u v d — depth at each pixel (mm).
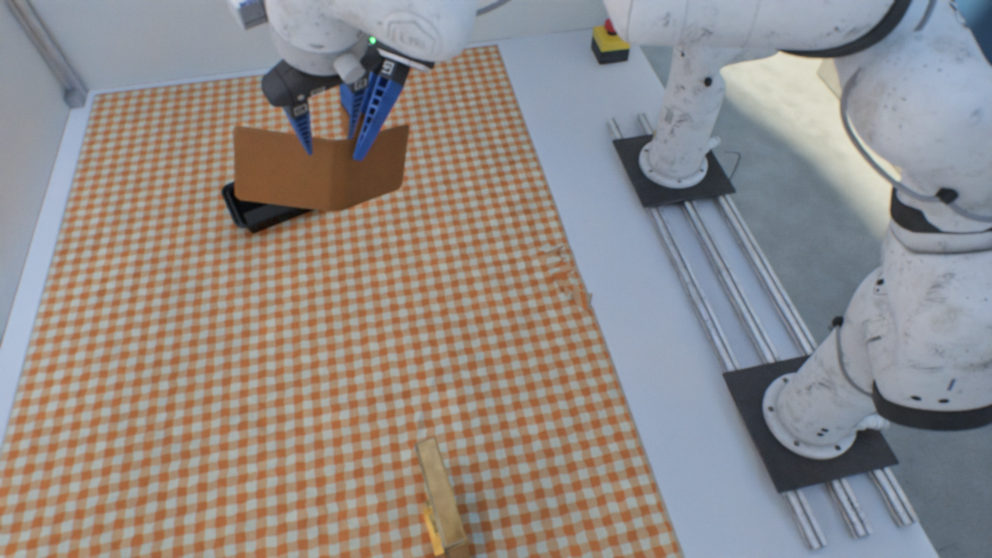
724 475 827
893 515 793
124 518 784
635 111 1266
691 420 872
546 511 796
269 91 513
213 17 1225
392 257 1036
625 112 1264
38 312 964
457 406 880
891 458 816
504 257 1039
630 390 899
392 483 814
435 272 1019
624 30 390
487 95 1290
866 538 781
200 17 1220
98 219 1078
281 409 874
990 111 365
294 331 949
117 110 1250
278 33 451
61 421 859
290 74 509
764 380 881
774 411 843
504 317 969
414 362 921
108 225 1070
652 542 775
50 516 784
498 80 1320
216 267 1020
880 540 780
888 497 797
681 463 836
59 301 977
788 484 794
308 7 409
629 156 1149
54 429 852
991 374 497
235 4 488
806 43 377
